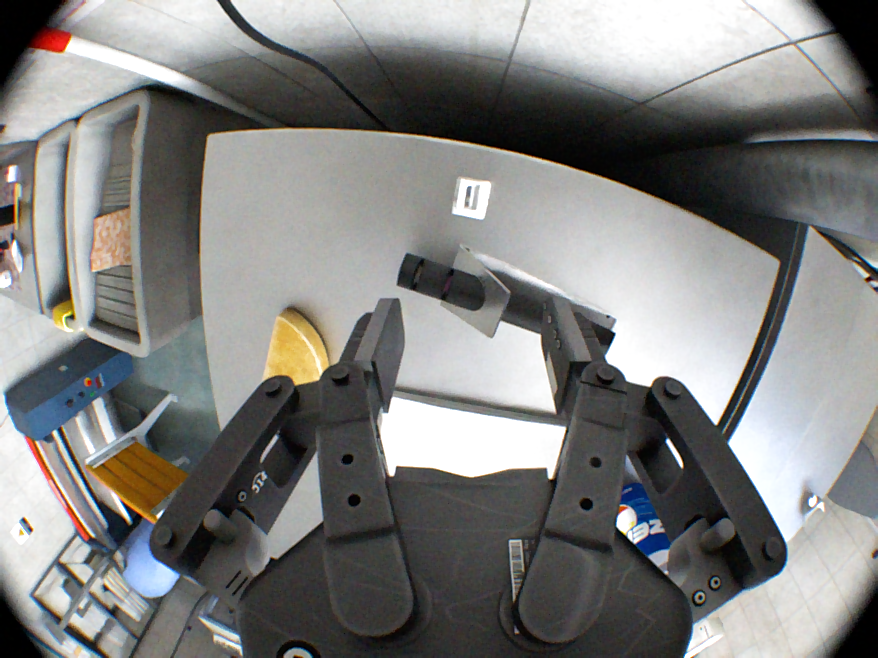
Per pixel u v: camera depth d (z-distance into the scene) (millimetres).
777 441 362
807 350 300
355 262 317
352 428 66
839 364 298
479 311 264
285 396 81
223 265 327
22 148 329
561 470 55
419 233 303
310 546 52
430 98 586
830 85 78
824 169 136
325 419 75
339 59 401
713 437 60
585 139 633
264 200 298
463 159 274
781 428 352
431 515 57
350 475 58
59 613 750
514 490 59
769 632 673
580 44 255
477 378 354
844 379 306
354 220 302
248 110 499
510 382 353
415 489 61
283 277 328
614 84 324
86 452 1324
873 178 78
